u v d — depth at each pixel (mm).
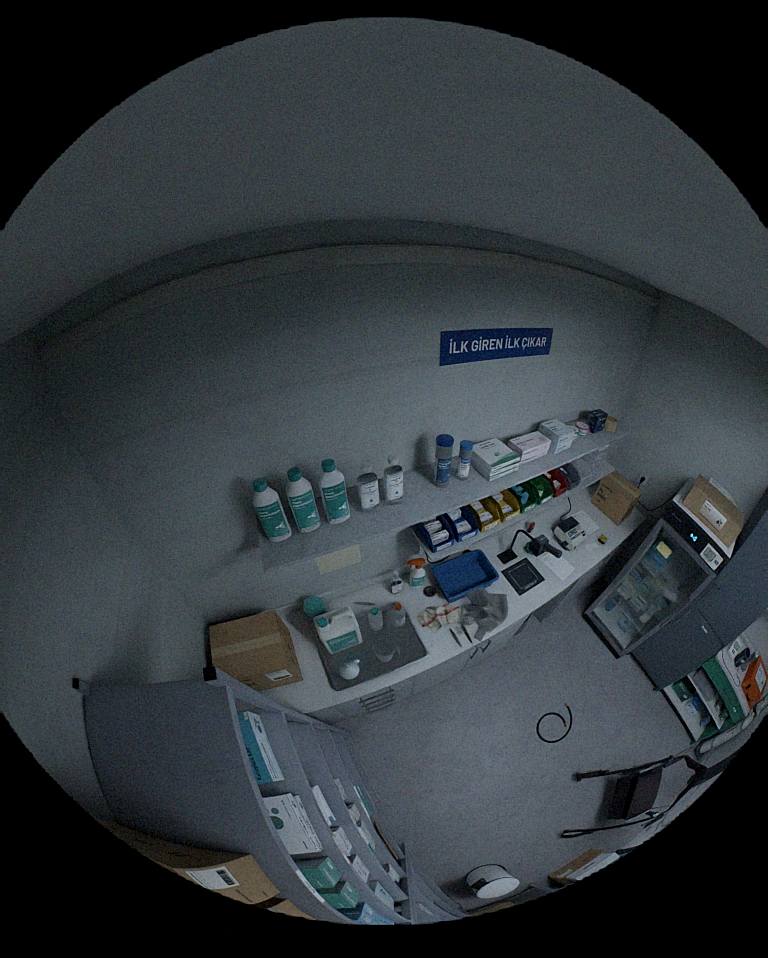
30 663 191
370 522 1061
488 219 586
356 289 784
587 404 1583
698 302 831
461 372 1100
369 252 708
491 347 1079
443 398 1139
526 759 1321
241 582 1282
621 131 50
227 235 543
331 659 1331
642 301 1238
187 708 380
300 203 398
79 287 351
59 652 313
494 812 1016
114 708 322
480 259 825
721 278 236
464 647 1353
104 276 400
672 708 1167
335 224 644
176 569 1084
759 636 611
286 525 981
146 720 330
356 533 1023
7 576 228
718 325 903
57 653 304
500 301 975
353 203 452
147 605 843
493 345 1077
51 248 106
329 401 965
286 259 640
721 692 676
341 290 770
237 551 1167
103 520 731
